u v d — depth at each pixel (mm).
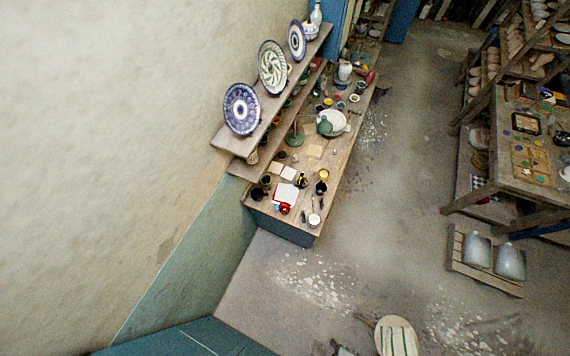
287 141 1830
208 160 1010
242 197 1528
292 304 1922
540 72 2160
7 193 421
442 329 1815
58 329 620
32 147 431
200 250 1252
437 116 2997
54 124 449
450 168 2583
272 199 1574
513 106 1987
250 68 1061
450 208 2156
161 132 706
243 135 926
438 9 4181
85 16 434
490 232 2204
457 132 2747
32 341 565
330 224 2272
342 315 1875
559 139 1709
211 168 1058
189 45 687
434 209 2334
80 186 538
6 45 357
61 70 430
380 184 2493
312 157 1769
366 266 2065
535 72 2161
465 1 3985
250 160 1157
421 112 3039
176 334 1182
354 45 3016
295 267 2071
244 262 2101
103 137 547
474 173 2295
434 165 2607
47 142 449
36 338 571
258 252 2145
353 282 2000
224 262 1704
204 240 1253
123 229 704
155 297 1002
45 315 572
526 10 2222
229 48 867
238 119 910
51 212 501
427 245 2151
